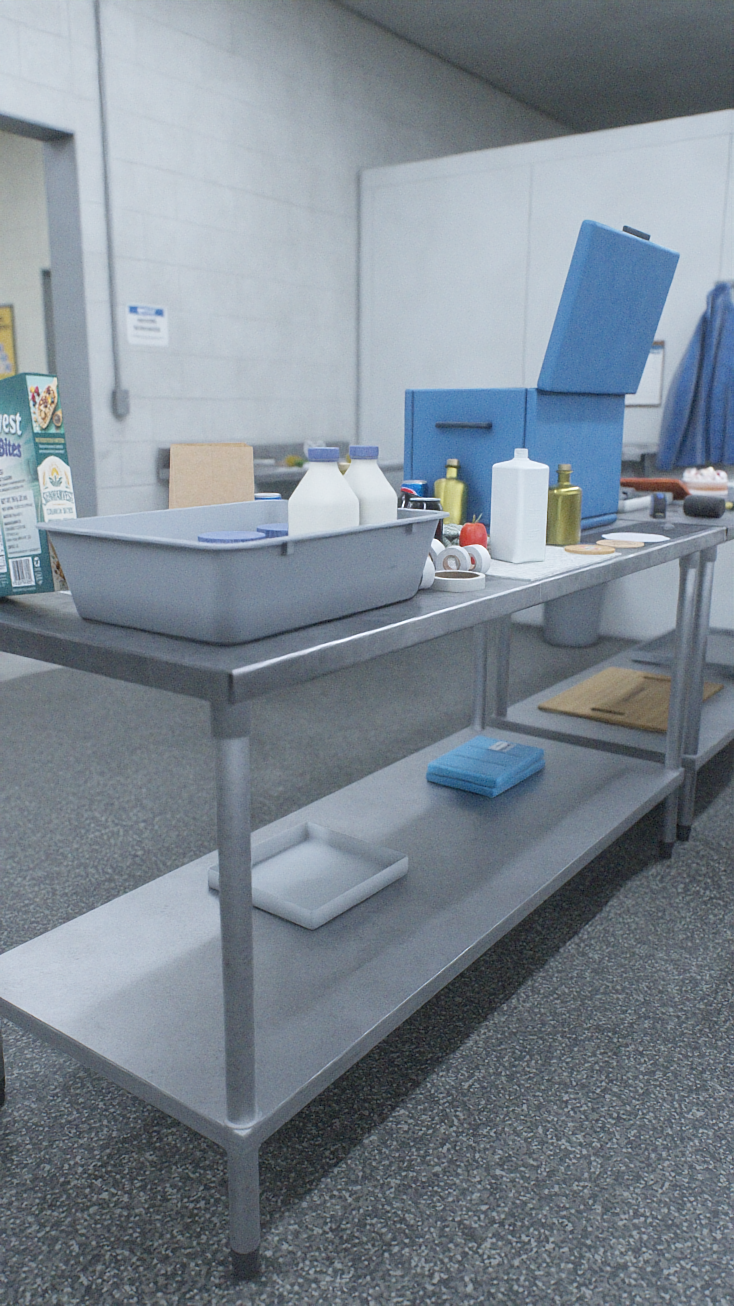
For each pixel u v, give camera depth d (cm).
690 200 466.8
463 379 554.5
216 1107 135.0
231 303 503.9
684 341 480.2
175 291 473.3
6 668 460.1
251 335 518.6
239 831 121.7
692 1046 188.8
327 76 537.5
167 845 274.5
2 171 722.4
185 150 466.1
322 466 140.0
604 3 534.1
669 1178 156.3
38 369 739.6
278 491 553.0
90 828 285.3
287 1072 142.2
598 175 489.9
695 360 463.0
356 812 234.2
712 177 459.3
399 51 584.3
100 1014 155.6
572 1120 169.0
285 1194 152.7
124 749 351.6
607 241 203.7
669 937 227.9
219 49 474.1
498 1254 142.1
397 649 135.9
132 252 449.9
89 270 432.8
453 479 219.2
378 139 580.1
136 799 306.7
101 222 434.3
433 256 551.4
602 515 250.8
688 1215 149.1
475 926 182.7
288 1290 136.1
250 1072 130.0
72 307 436.8
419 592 158.1
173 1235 145.0
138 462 469.9
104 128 426.5
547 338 521.0
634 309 227.2
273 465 513.6
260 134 503.5
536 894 196.2
